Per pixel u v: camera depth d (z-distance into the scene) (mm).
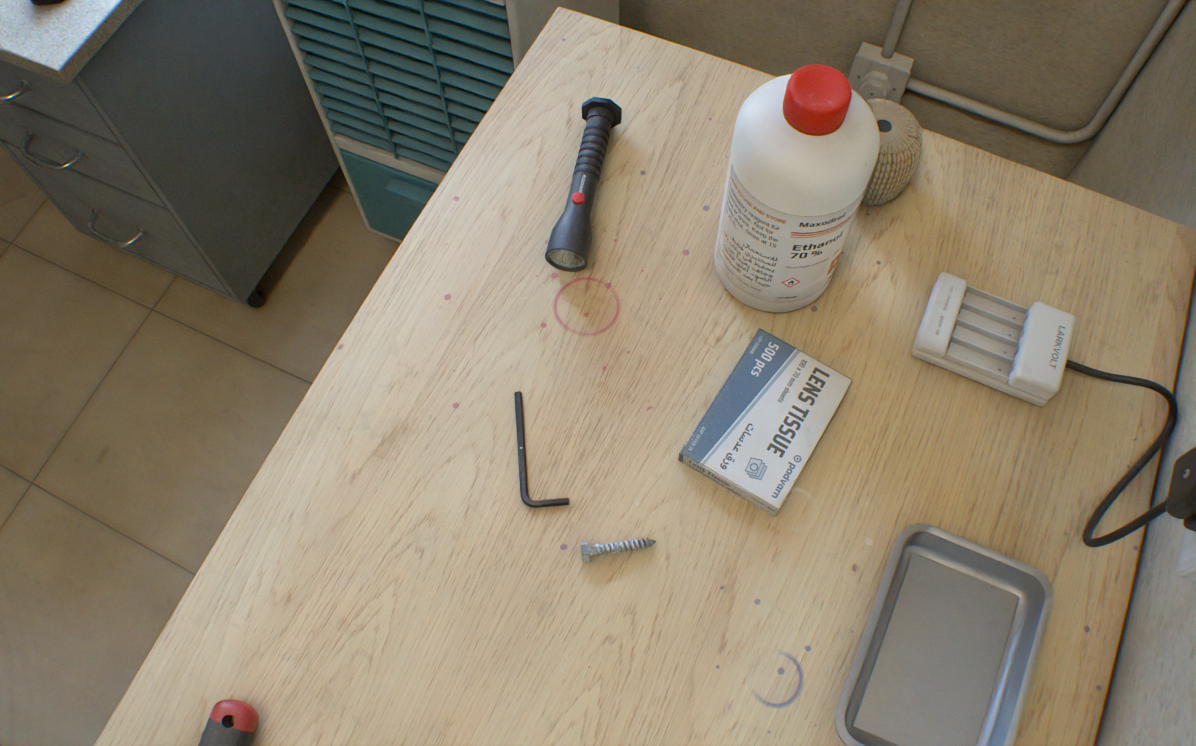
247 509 703
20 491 1637
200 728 634
